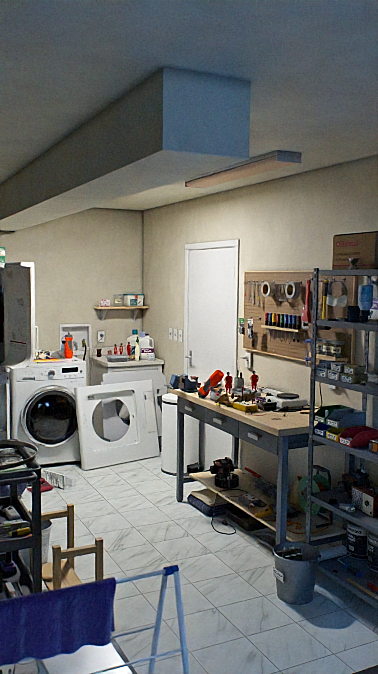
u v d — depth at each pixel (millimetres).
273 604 3461
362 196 3852
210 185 4628
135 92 2454
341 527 4012
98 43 2003
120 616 3320
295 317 4404
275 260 4711
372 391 3194
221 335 5491
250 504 4292
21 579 3431
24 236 6457
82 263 6748
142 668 2881
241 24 1840
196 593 3572
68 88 2486
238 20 1811
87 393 5893
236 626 3238
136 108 2450
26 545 3072
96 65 2212
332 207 4108
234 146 2365
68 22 1840
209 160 2428
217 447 5618
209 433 5747
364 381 3311
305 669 2888
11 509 3469
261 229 4869
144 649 3028
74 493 5194
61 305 6688
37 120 3004
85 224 6726
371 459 3216
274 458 4803
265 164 3762
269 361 4825
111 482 5482
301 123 3002
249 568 3887
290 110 2773
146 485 5414
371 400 3836
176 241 6247
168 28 1876
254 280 4931
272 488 4492
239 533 4419
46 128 3164
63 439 5858
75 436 5964
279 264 4666
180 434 4963
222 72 2271
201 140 2303
